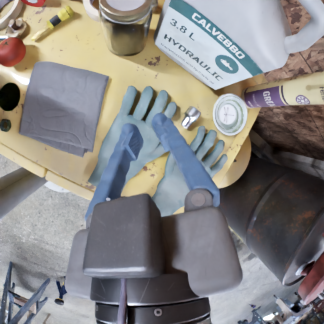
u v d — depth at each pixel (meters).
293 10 0.194
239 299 2.320
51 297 1.469
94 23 0.244
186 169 0.116
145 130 0.300
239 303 2.392
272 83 0.251
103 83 0.272
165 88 0.306
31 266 1.306
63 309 1.564
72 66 0.259
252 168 0.878
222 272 0.055
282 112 0.630
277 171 0.740
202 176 0.107
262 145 1.115
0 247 1.177
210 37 0.170
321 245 0.518
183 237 0.070
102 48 0.262
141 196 0.069
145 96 0.281
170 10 0.155
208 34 0.166
